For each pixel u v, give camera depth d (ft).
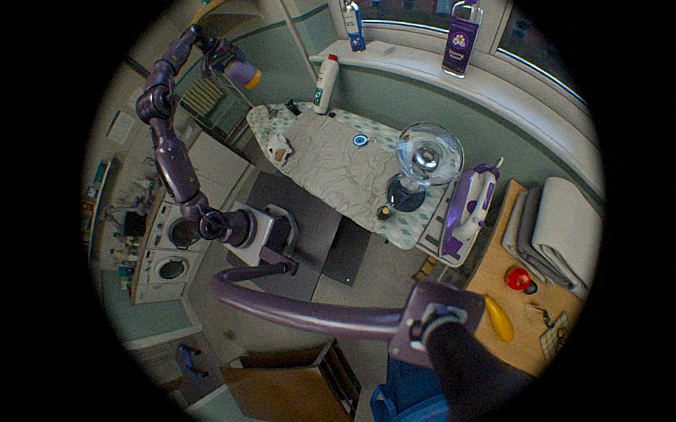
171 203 3.687
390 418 1.011
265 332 4.221
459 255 1.308
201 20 0.872
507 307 1.048
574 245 0.543
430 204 1.454
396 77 1.484
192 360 4.439
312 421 1.897
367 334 0.297
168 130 0.663
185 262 4.771
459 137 1.640
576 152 0.600
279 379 2.431
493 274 1.211
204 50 0.886
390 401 1.255
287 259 1.327
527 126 0.825
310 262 1.849
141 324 2.600
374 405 1.465
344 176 1.755
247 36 1.821
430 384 1.232
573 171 0.676
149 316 3.132
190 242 4.738
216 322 4.741
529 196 1.048
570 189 0.633
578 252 0.520
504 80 0.976
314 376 2.341
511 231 1.162
